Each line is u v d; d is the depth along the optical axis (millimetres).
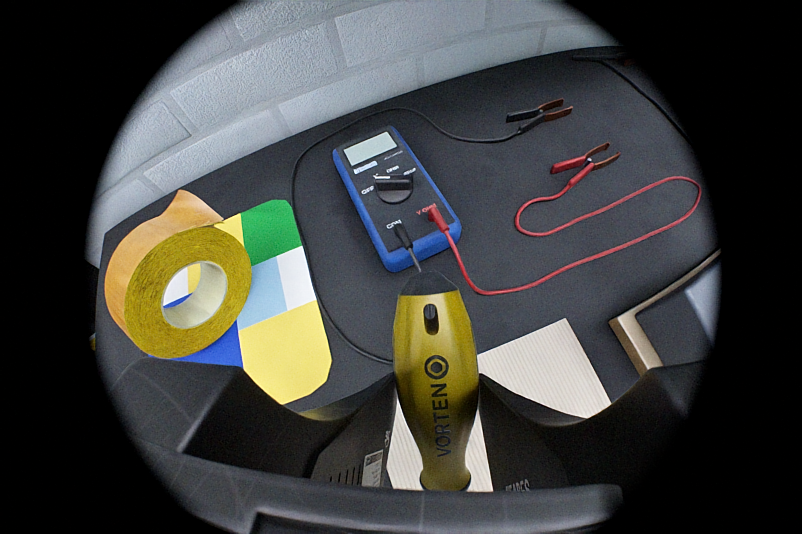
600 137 348
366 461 81
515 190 327
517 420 70
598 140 347
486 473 217
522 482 65
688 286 177
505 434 82
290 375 269
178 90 306
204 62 295
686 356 187
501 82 412
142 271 187
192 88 314
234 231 349
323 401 258
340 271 311
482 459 221
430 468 120
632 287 266
